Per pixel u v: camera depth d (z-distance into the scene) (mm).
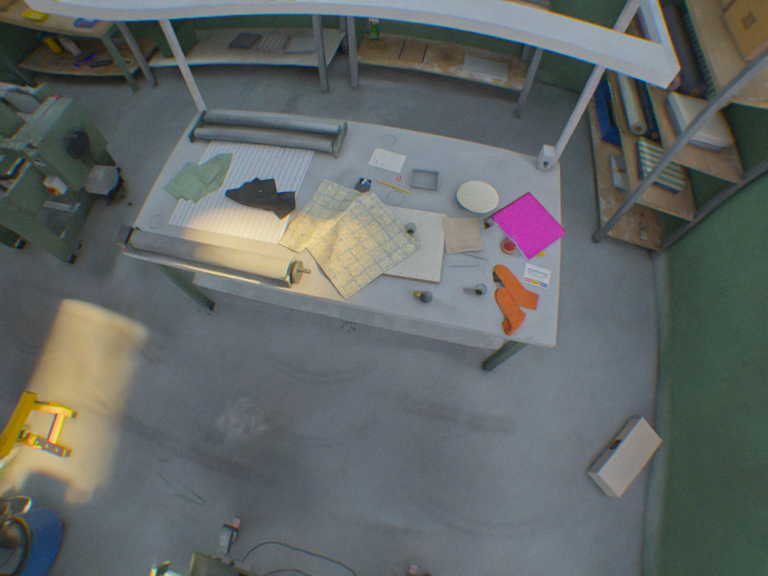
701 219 1980
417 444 2089
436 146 1769
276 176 1703
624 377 2211
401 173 1707
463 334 2098
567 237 2578
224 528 1720
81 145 2073
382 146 1766
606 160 2684
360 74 3178
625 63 707
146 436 2058
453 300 1489
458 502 1964
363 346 2296
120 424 2074
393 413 2154
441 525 1915
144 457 2007
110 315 2346
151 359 2242
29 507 1682
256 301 2395
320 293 1497
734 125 1748
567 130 1498
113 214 2657
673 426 1891
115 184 2491
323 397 2184
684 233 2158
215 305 2383
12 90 1944
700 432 1653
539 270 1536
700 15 1501
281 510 1937
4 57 3063
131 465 1981
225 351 2275
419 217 1601
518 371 2240
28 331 2284
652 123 2156
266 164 1730
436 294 1498
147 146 2914
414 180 1689
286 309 2377
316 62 2896
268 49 2977
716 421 1564
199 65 3323
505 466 2035
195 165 1719
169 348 2273
